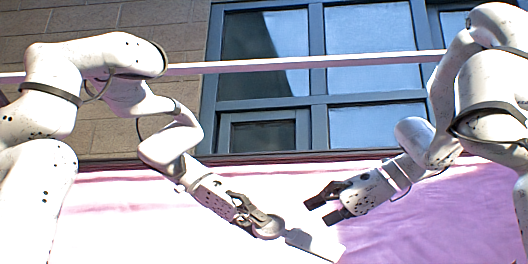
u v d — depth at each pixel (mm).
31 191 1111
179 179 1685
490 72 1097
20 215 1082
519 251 2050
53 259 2185
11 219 1076
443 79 1445
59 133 1225
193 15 3407
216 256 2140
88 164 2364
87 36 3402
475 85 1104
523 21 1213
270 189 2272
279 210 2217
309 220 2187
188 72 2004
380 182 1597
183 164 1674
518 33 1204
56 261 2180
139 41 1411
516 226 2103
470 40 1390
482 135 1052
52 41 3407
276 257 2113
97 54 1345
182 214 2245
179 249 2164
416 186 2230
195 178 1678
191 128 1659
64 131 1229
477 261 2046
